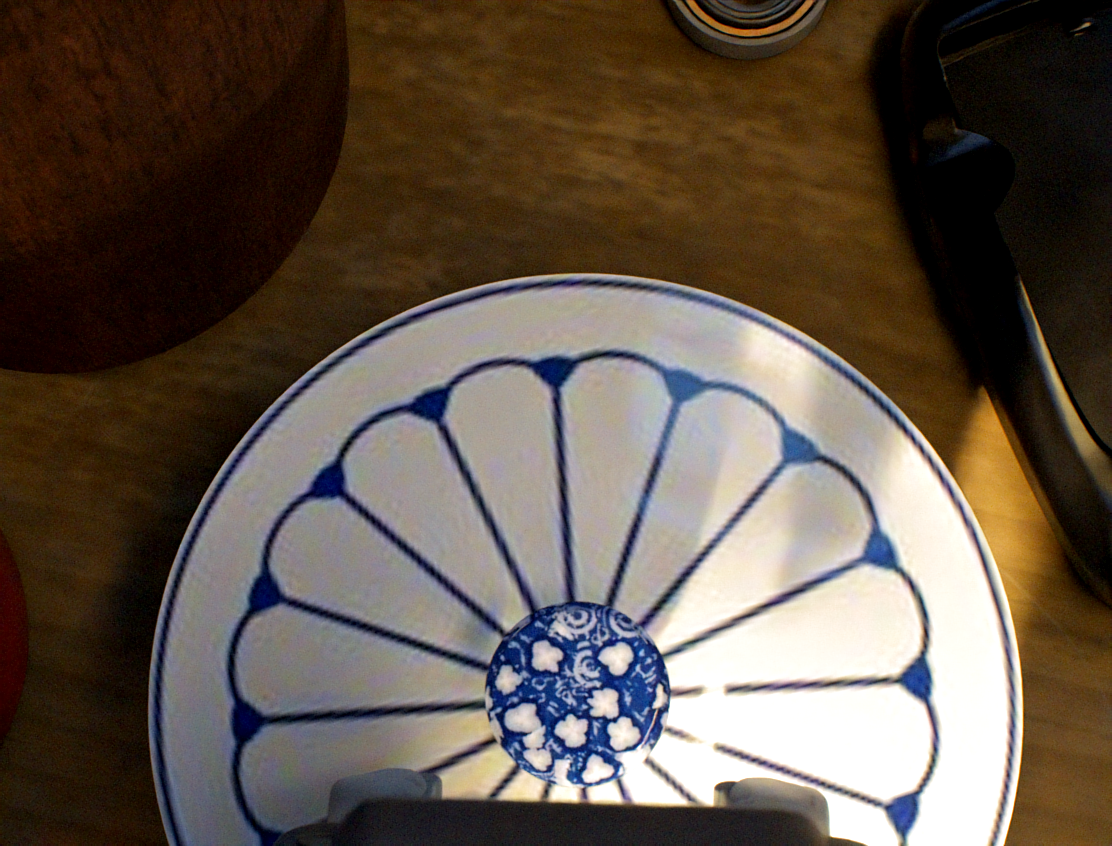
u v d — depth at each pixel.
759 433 0.252
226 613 0.258
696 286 0.333
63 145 0.218
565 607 0.225
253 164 0.277
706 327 0.257
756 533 0.246
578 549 0.245
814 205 0.333
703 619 0.242
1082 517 0.307
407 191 0.341
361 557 0.252
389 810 0.117
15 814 0.334
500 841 0.112
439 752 0.244
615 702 0.223
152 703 0.260
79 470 0.341
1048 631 0.319
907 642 0.246
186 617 0.260
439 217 0.340
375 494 0.254
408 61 0.345
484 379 0.257
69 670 0.337
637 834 0.113
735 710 0.241
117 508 0.339
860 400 0.254
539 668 0.224
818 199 0.333
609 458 0.249
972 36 0.318
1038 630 0.319
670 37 0.340
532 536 0.247
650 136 0.338
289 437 0.262
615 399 0.253
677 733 0.240
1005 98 0.315
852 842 0.198
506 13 0.344
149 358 0.342
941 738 0.245
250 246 0.314
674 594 0.243
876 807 0.243
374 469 0.256
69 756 0.334
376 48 0.346
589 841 0.112
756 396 0.254
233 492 0.262
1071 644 0.318
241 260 0.316
